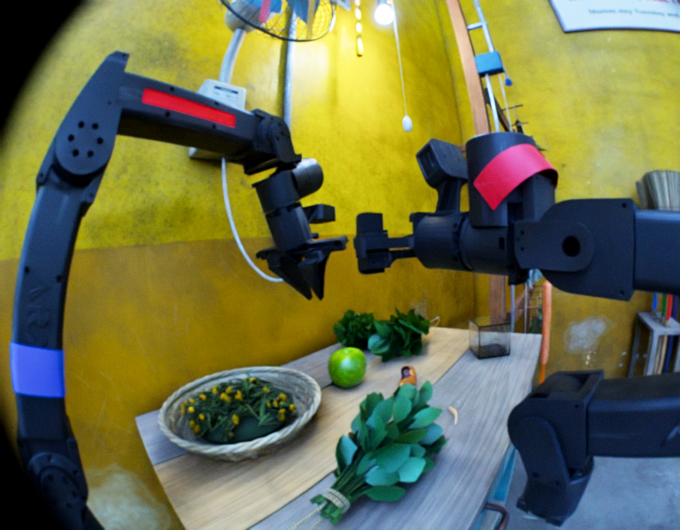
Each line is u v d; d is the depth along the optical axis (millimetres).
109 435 286
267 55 556
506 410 374
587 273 145
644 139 1063
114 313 334
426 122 1310
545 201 189
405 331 607
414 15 1281
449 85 1654
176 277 439
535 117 1452
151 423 326
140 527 266
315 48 688
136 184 360
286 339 656
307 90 683
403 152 1113
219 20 417
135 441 328
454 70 1690
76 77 195
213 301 505
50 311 100
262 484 247
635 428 116
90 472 226
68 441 90
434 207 1346
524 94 1456
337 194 802
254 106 553
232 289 542
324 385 517
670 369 1092
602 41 1027
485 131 762
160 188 402
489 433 327
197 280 476
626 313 1285
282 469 277
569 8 1052
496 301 818
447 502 220
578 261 144
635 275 121
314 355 688
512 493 899
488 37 692
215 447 249
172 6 304
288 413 371
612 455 127
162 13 293
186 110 206
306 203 708
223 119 252
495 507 271
